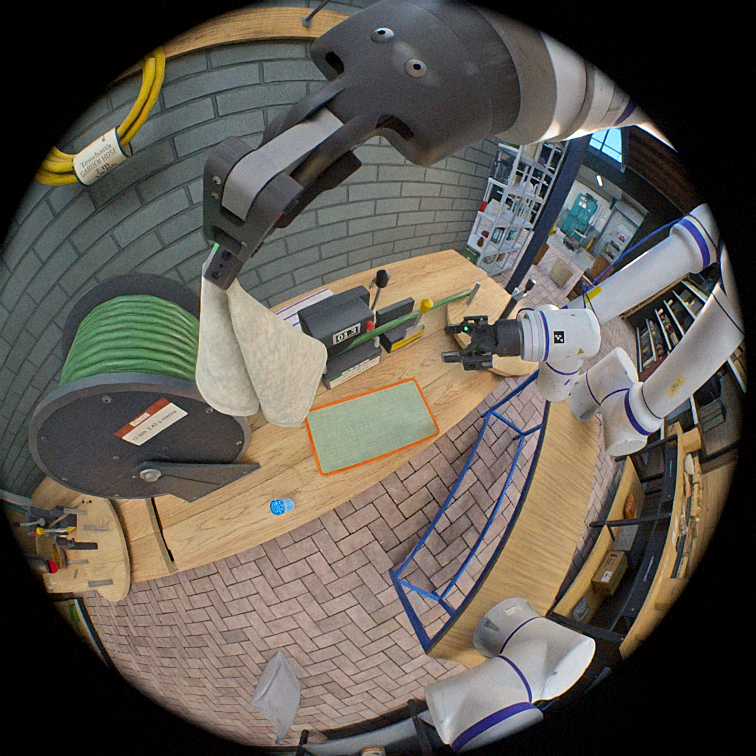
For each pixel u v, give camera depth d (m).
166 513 0.360
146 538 0.303
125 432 0.157
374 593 0.830
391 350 0.619
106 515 0.258
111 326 0.162
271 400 0.199
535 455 0.537
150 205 0.229
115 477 0.180
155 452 0.220
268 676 0.318
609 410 0.382
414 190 0.606
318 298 0.741
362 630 0.688
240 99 0.156
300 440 0.505
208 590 0.702
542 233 1.301
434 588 0.834
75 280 0.174
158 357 0.205
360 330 0.450
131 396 0.141
